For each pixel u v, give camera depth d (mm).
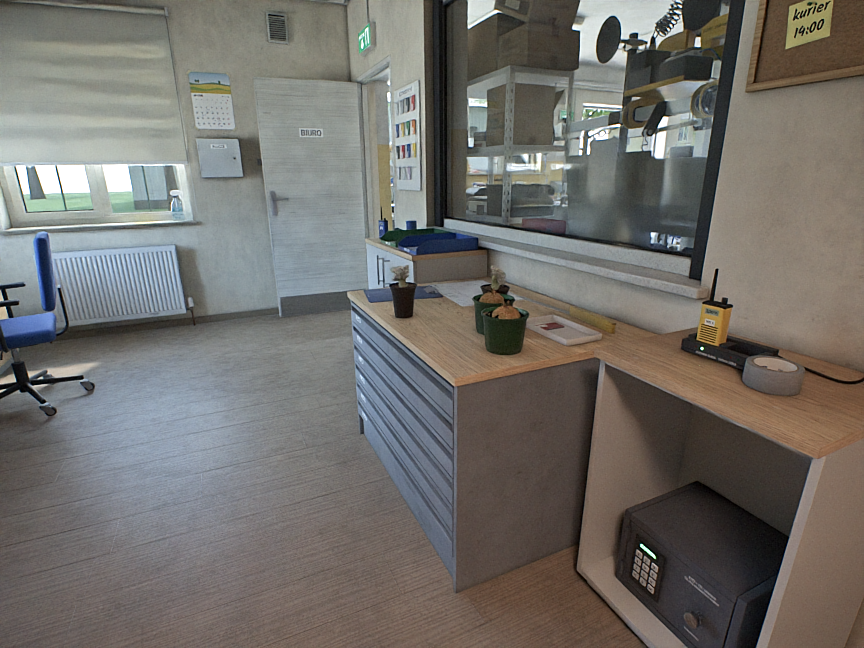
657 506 1309
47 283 2432
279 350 3486
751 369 948
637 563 1274
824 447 749
